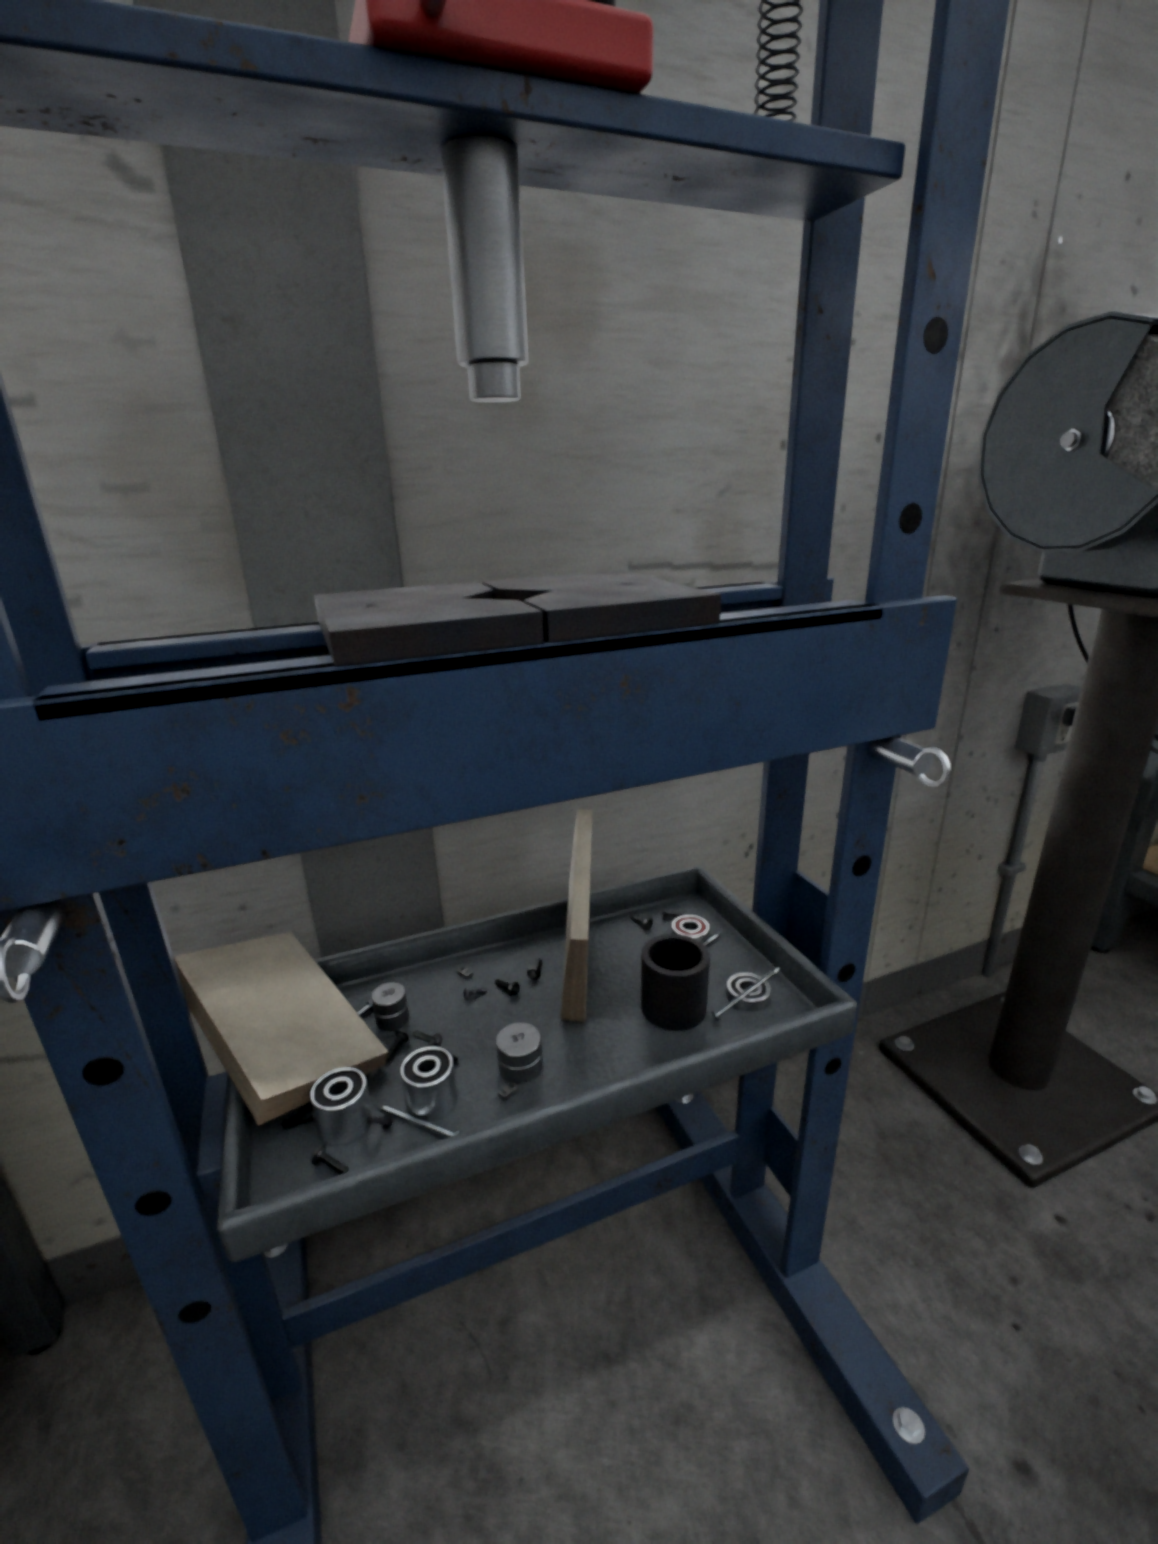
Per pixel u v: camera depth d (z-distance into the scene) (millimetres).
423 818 444
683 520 847
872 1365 764
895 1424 714
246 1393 577
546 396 739
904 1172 1030
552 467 767
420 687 415
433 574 757
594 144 397
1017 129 838
